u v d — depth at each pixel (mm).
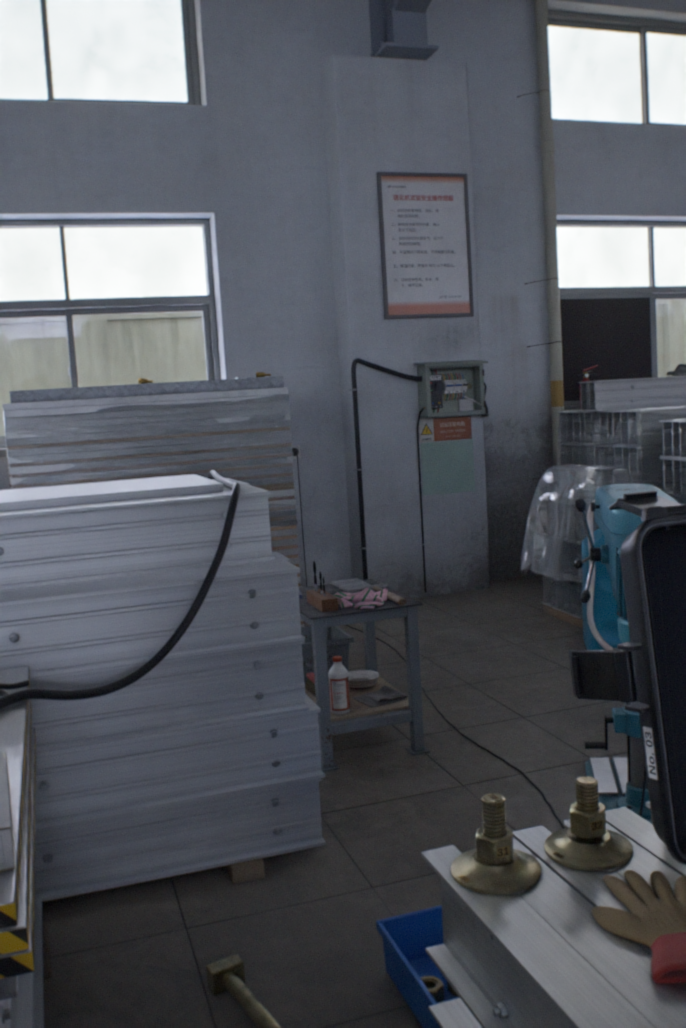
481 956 1404
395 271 5839
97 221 5639
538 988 1230
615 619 4377
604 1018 1081
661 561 1120
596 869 1422
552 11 6428
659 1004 1098
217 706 2536
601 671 1123
